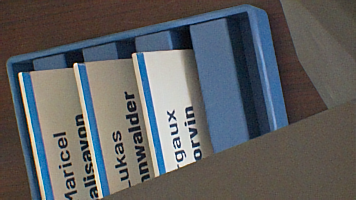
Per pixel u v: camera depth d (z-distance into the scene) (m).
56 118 0.299
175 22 0.294
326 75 0.091
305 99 0.311
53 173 0.292
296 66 0.311
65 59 0.315
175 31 0.307
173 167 0.279
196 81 0.306
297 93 0.312
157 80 0.279
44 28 0.349
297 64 0.311
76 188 0.303
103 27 0.339
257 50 0.284
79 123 0.312
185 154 0.288
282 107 0.305
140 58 0.272
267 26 0.306
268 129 0.313
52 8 0.347
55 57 0.315
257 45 0.284
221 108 0.292
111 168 0.285
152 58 0.279
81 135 0.311
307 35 0.093
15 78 0.322
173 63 0.292
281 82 0.314
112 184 0.284
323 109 0.309
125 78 0.304
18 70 0.326
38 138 0.288
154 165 0.271
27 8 0.352
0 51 0.358
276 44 0.313
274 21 0.313
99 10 0.339
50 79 0.300
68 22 0.345
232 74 0.290
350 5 0.078
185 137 0.290
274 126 0.284
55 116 0.299
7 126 0.359
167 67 0.287
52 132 0.296
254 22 0.284
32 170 0.321
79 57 0.329
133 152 0.300
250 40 0.313
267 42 0.299
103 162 0.282
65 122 0.304
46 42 0.350
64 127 0.303
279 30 0.313
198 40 0.294
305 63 0.105
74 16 0.344
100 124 0.284
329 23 0.079
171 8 0.328
